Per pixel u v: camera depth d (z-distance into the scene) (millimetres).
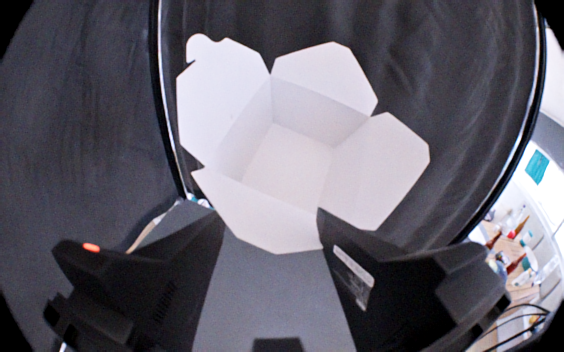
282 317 323
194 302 57
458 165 251
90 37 141
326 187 200
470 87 166
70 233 203
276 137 225
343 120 194
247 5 218
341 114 189
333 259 78
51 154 147
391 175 125
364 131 177
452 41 148
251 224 86
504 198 1353
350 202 144
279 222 99
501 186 188
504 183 181
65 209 193
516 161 148
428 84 208
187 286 54
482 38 107
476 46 122
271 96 202
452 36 143
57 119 143
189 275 56
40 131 111
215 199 94
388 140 144
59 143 161
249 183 198
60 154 168
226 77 132
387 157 136
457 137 219
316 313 333
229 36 263
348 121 193
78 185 222
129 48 238
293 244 84
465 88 172
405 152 125
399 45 195
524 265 356
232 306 331
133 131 338
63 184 185
